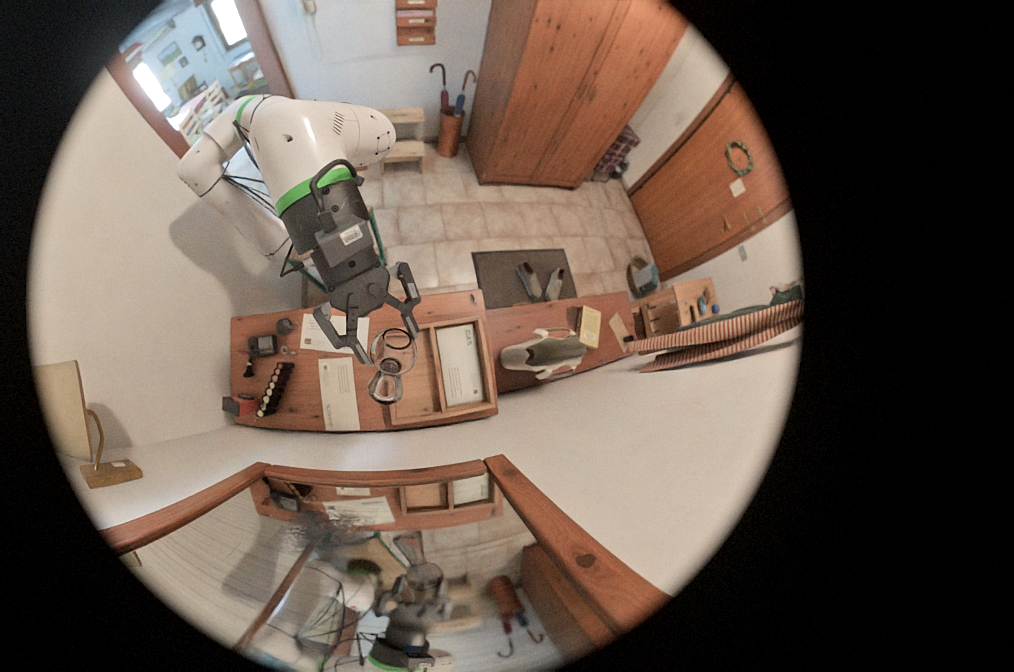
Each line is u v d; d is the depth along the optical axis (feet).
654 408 1.030
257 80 3.700
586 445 1.028
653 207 4.991
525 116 3.562
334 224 0.612
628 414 1.169
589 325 3.268
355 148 0.890
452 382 2.156
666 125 3.109
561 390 2.643
